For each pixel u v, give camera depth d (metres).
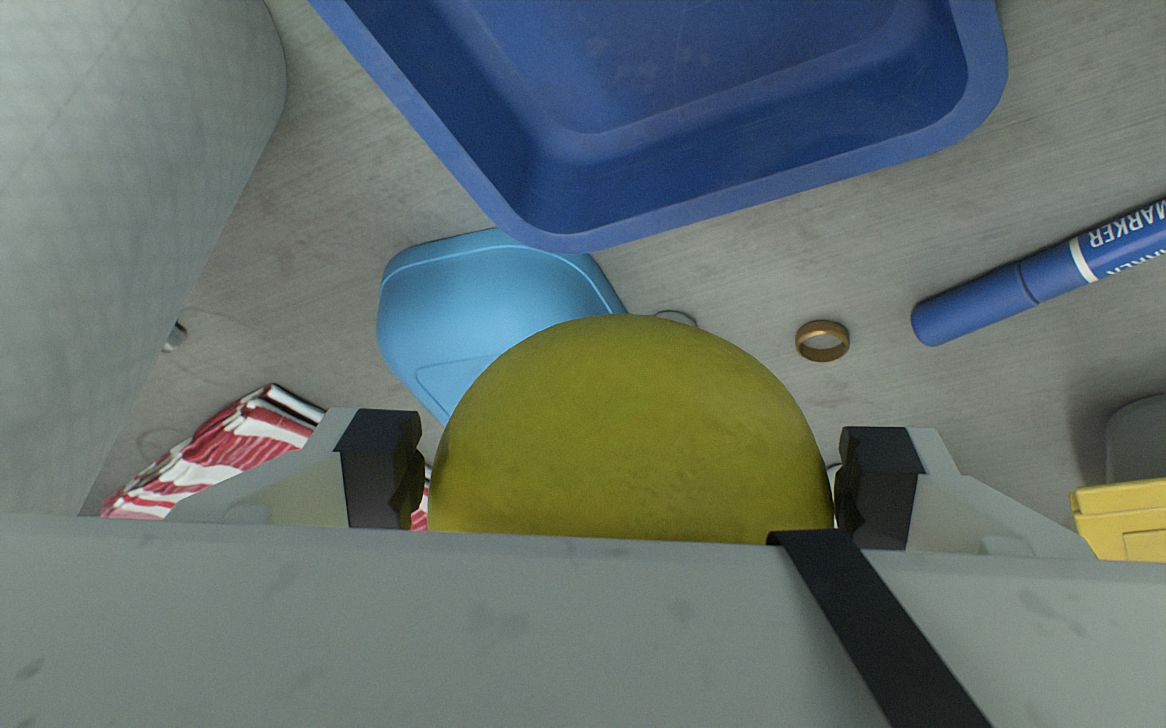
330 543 0.111
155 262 0.256
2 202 0.216
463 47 0.300
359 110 0.337
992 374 0.407
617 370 0.147
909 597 0.102
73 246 0.229
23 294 0.215
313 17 0.309
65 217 0.228
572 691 0.090
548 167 0.331
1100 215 0.331
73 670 0.092
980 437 0.445
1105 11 0.272
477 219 0.373
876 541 0.148
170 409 0.524
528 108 0.321
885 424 0.447
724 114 0.309
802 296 0.384
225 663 0.093
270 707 0.088
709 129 0.312
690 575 0.105
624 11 0.289
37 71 0.233
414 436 0.160
